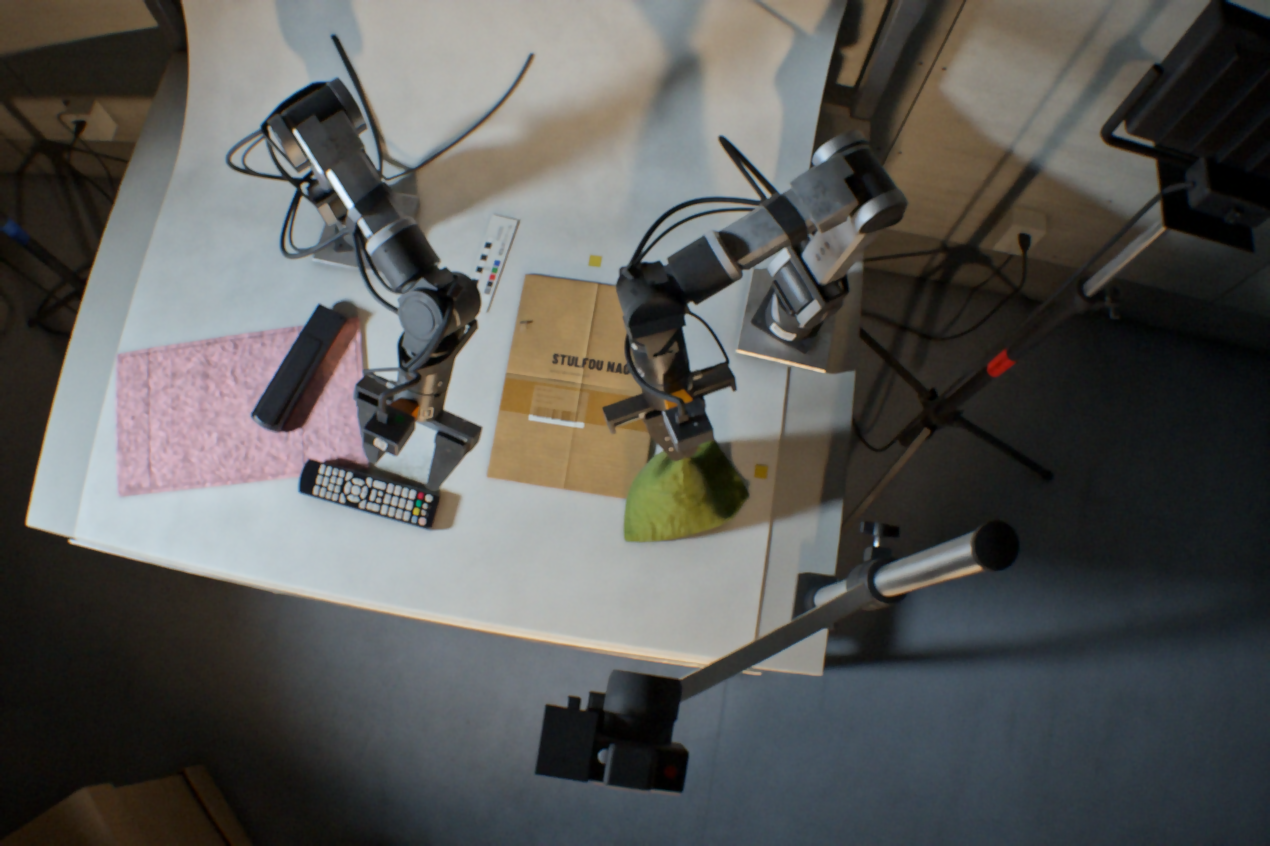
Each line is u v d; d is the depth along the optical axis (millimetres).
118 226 1405
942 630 1938
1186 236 1670
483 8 1291
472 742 1880
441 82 1381
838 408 1333
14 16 1479
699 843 1829
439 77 1377
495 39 1332
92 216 2177
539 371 1338
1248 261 1690
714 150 1388
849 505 2005
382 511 1271
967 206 1775
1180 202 813
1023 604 1950
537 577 1272
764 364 1346
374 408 1050
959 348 2094
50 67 1670
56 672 1894
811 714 1896
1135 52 1204
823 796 1852
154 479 1296
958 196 1746
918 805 1844
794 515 1296
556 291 1368
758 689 1910
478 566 1275
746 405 1332
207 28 1350
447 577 1271
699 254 947
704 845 1828
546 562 1277
